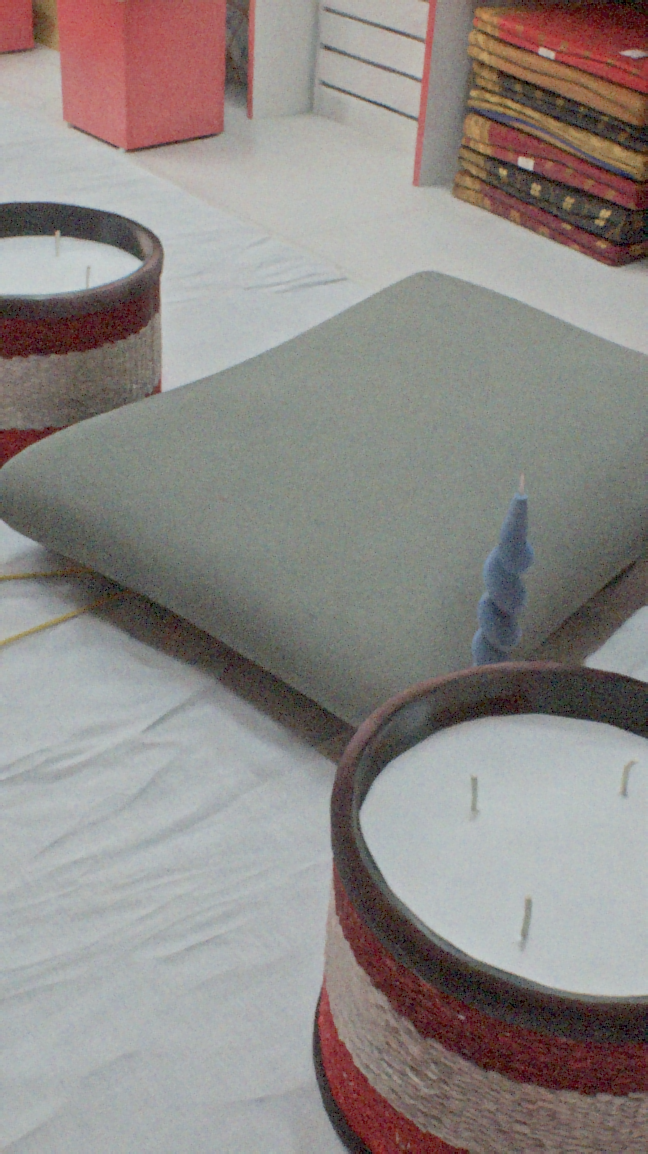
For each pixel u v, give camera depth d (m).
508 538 0.595
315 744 0.753
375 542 0.732
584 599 0.803
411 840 0.521
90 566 0.820
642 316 2.039
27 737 0.743
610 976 0.471
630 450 0.852
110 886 0.658
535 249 2.249
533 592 0.747
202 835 0.689
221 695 0.782
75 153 1.608
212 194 2.386
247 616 0.741
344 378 0.870
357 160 2.598
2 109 1.741
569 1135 0.469
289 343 0.950
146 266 0.923
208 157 2.562
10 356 0.889
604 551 0.805
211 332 1.195
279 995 0.610
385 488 0.764
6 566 0.878
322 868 0.677
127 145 2.537
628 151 2.118
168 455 0.809
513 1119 0.469
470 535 0.740
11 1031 0.585
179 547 0.771
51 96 2.858
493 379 0.880
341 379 0.868
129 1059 0.577
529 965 0.473
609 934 0.487
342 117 2.785
